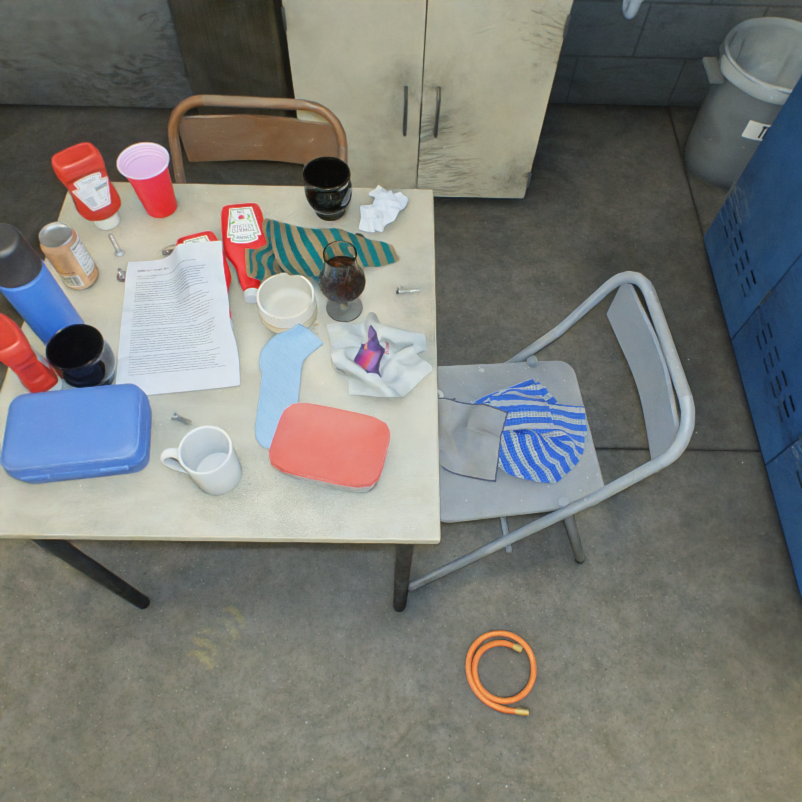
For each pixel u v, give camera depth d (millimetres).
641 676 1646
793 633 1704
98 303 1237
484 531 1812
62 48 2359
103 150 2467
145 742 1551
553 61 1866
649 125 2607
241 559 1759
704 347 2116
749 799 1527
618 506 1856
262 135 1531
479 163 2184
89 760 1530
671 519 1841
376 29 1787
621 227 2350
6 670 1616
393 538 1040
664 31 2394
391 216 1334
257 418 1128
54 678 1611
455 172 2218
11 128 2510
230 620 1685
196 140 1534
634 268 2263
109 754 1537
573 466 1410
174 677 1618
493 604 1720
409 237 1333
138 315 1225
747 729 1596
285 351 1194
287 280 1220
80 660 1631
